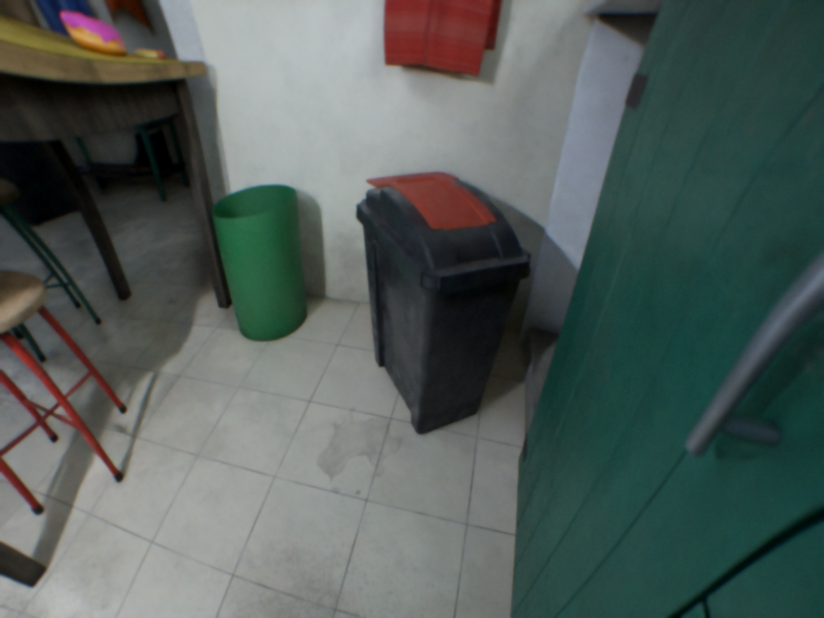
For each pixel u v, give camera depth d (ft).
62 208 6.964
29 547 2.617
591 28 2.351
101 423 3.449
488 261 2.464
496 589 2.726
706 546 0.656
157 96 2.754
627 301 1.233
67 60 2.057
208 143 3.598
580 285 1.872
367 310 4.642
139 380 3.833
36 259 5.718
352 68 2.939
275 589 2.642
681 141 0.899
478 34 2.422
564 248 3.478
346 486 3.176
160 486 3.065
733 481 0.605
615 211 1.405
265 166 3.725
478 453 3.437
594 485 1.360
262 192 3.832
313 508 3.041
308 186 3.830
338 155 3.547
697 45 0.904
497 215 2.585
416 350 2.911
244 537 2.857
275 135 3.472
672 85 0.988
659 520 0.860
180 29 2.947
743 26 0.758
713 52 0.831
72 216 7.028
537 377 3.667
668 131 0.976
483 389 3.463
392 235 2.629
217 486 3.105
